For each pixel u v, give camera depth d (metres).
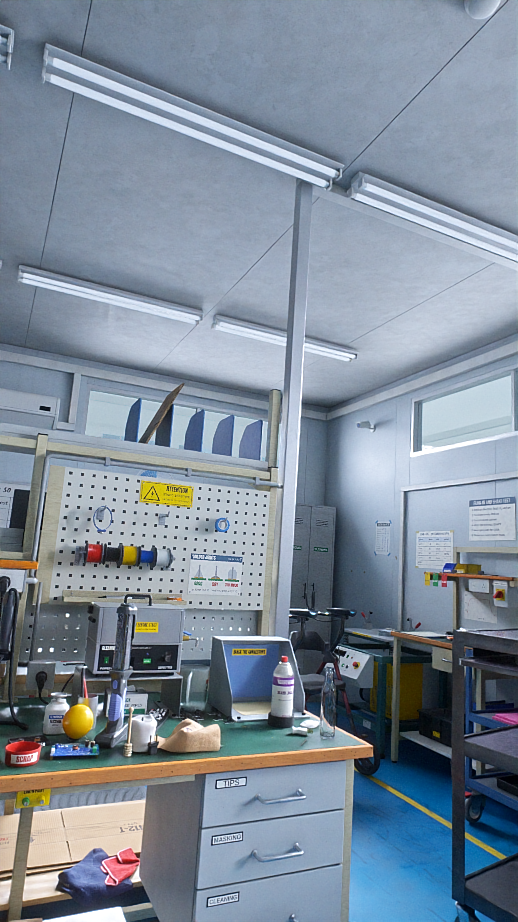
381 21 1.853
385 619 5.049
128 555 1.943
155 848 1.683
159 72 2.105
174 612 1.804
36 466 1.935
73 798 2.957
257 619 2.263
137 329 4.530
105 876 1.957
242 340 4.614
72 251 3.410
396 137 2.345
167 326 4.432
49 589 1.902
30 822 1.836
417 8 1.803
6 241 3.347
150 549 2.062
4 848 2.075
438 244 3.087
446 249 3.130
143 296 3.929
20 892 1.800
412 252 3.181
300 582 5.486
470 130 2.282
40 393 5.123
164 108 2.168
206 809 1.416
